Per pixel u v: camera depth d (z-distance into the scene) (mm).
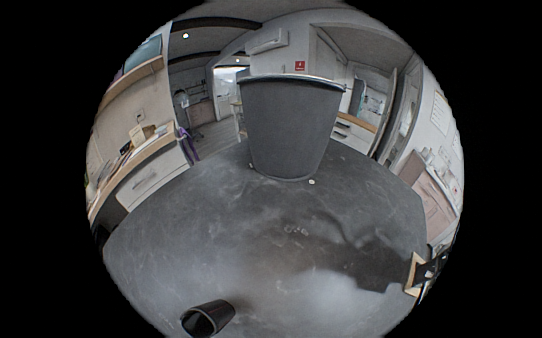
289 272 167
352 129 998
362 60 976
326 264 172
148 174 305
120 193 186
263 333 67
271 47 861
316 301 118
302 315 98
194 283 126
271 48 897
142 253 119
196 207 261
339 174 365
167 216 227
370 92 3107
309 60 822
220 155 442
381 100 2876
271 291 139
